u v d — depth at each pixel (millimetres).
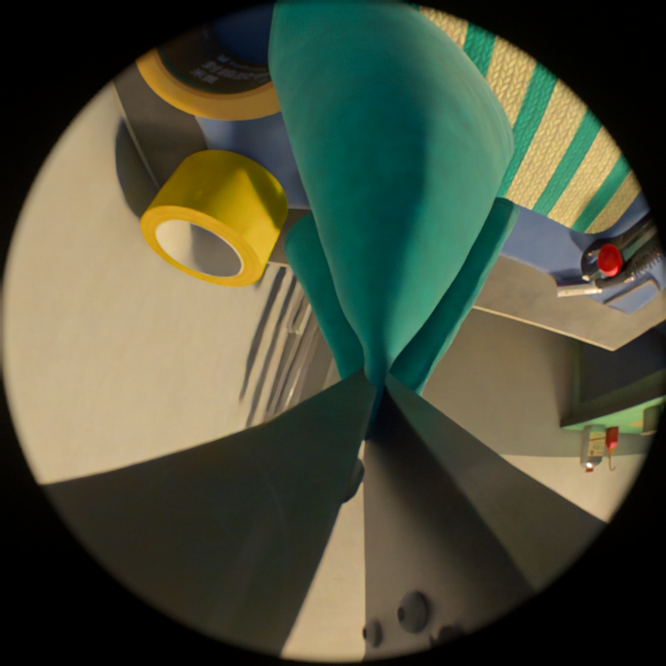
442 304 79
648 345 970
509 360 956
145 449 307
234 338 559
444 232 54
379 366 51
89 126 123
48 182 111
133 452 281
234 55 108
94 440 212
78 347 188
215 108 103
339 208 53
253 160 193
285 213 233
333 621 605
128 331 260
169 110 148
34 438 129
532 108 98
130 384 273
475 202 62
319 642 558
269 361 838
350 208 51
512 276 243
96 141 140
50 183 113
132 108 140
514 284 252
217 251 257
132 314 262
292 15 51
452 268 61
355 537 743
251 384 716
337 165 52
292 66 60
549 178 134
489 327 1004
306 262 92
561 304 251
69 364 178
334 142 52
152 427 323
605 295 207
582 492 735
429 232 51
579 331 281
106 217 189
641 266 114
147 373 305
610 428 712
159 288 301
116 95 125
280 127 162
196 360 425
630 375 912
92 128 128
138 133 166
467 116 55
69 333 175
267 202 201
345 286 54
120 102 134
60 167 116
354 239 51
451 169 52
